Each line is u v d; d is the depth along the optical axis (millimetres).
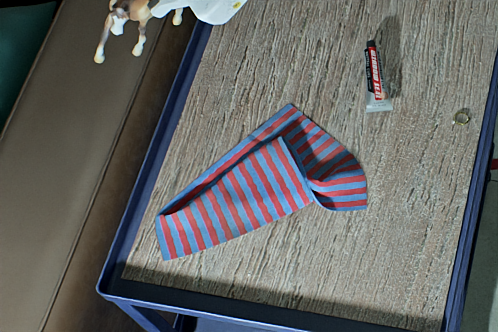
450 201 1208
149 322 1266
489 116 1235
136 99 1300
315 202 1201
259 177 1221
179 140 1254
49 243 1184
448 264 1169
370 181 1223
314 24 1336
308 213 1203
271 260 1175
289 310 1147
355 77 1295
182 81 1292
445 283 1158
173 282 1163
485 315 1925
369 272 1166
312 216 1201
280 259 1175
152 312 1269
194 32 1303
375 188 1218
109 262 1156
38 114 1268
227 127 1262
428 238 1186
